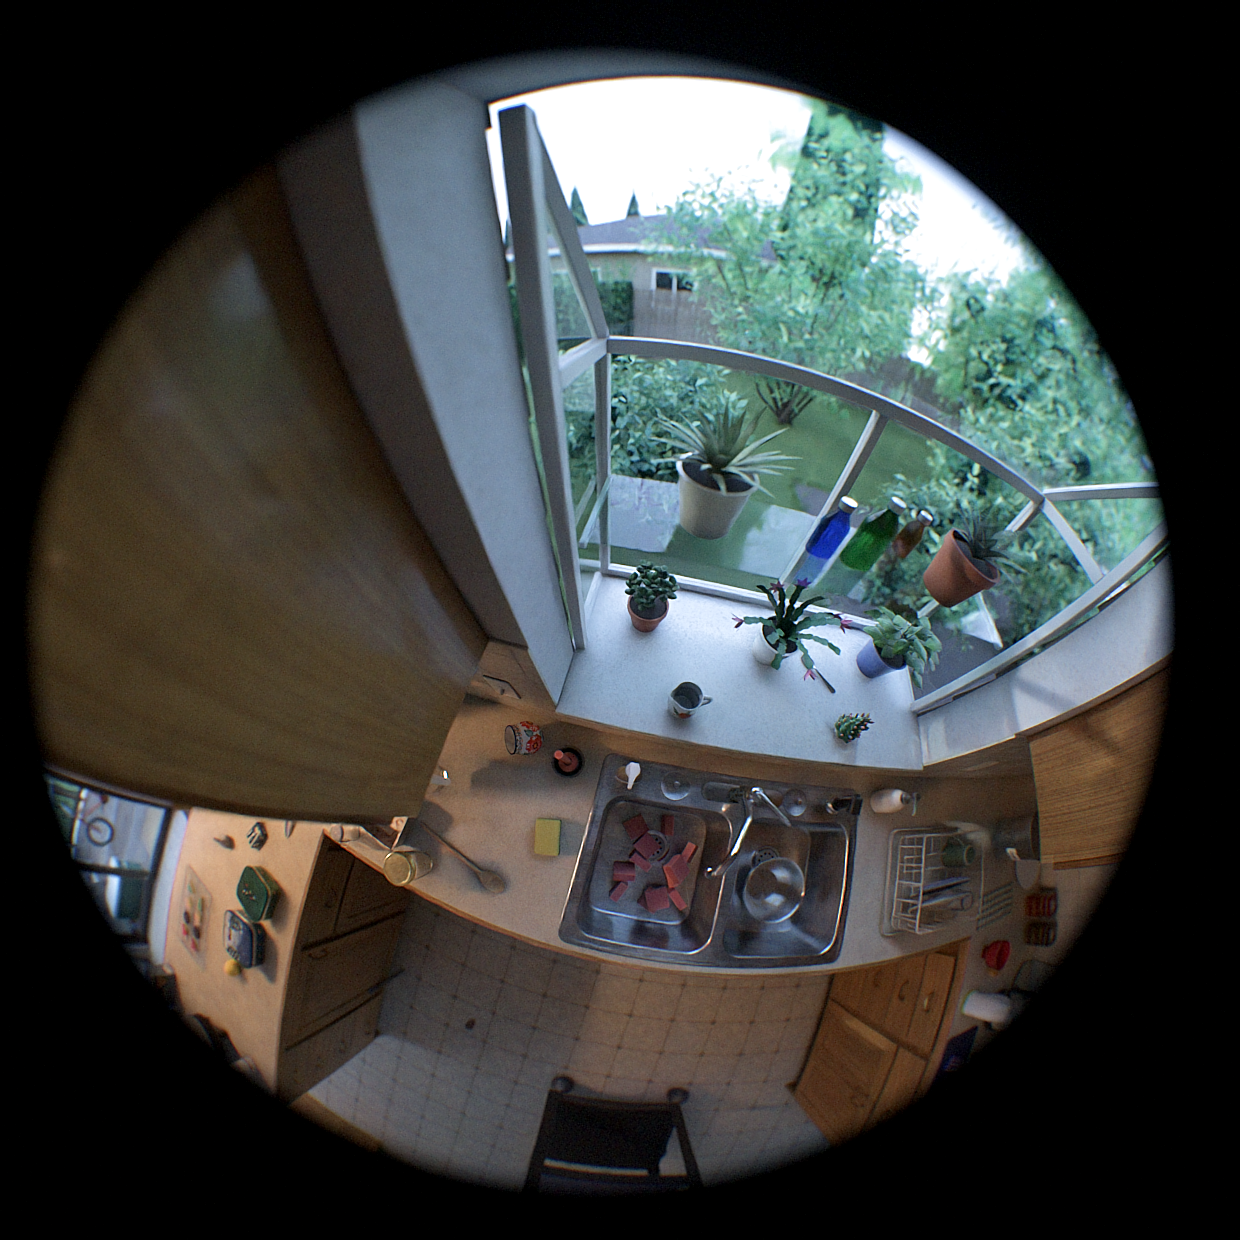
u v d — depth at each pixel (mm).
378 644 261
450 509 265
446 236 109
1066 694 215
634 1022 856
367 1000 672
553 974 1022
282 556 151
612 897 706
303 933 481
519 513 359
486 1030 799
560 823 714
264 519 131
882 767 607
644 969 511
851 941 468
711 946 532
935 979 341
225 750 115
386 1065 531
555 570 542
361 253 81
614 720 725
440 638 363
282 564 152
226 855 532
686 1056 704
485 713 895
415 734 335
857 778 731
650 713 732
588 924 623
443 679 383
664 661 804
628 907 732
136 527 54
